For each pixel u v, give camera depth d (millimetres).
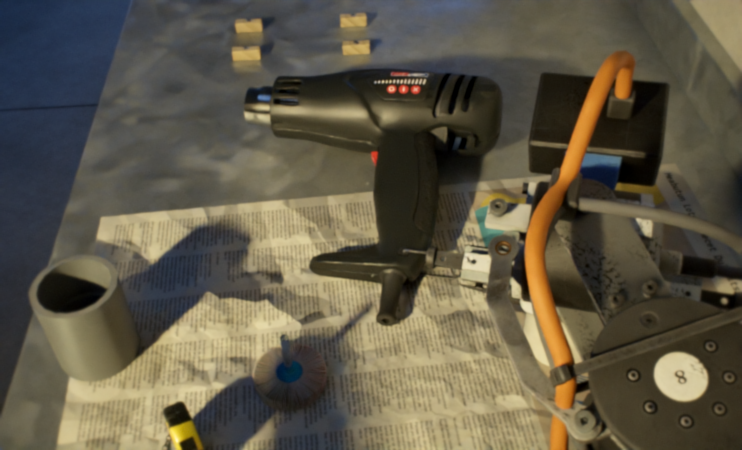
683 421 275
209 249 656
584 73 839
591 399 357
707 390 279
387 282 600
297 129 720
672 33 829
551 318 284
